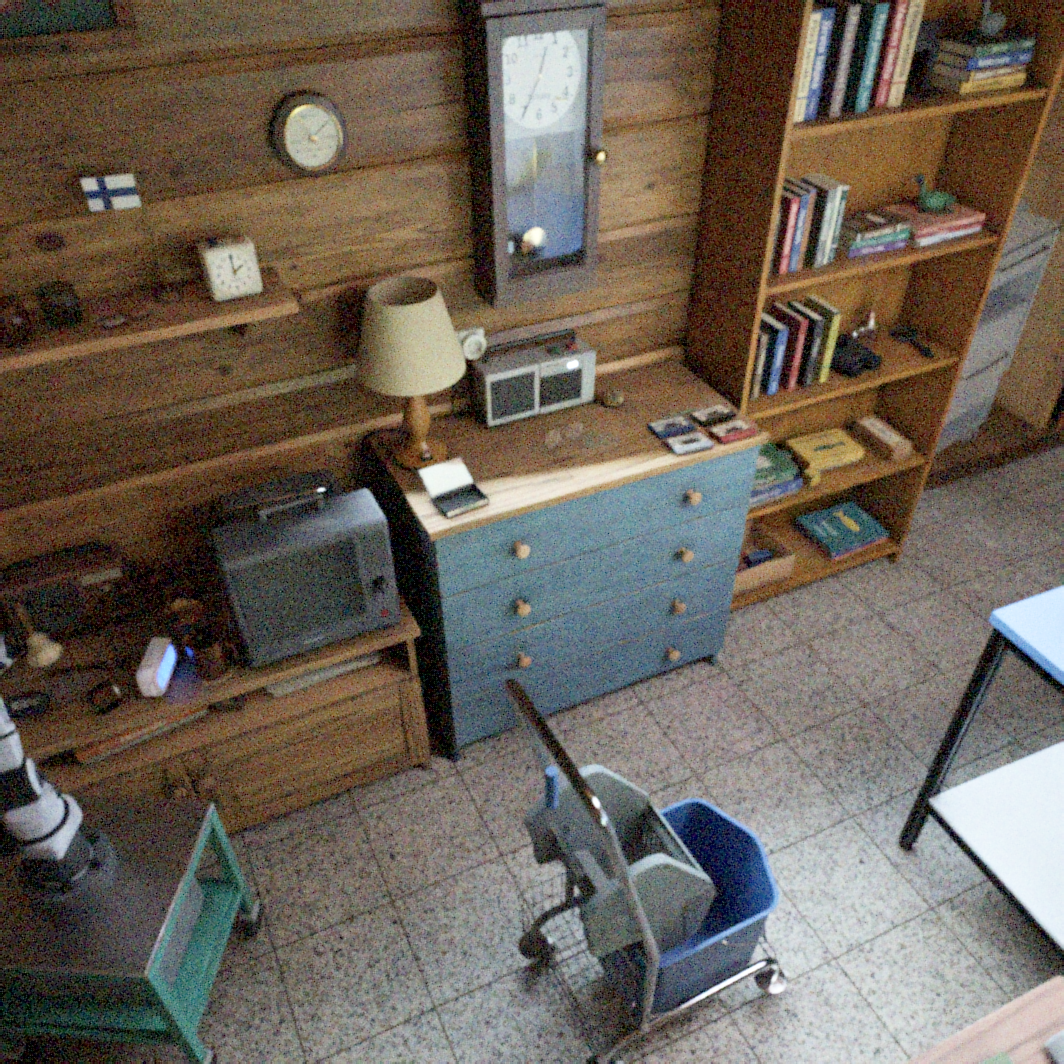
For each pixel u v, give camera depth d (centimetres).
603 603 244.0
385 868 237.2
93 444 204.4
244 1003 211.8
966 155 249.3
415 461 219.1
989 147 242.3
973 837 215.1
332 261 202.3
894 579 318.0
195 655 202.4
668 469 221.8
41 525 210.7
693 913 173.7
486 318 227.5
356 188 195.0
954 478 362.0
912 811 231.0
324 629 210.6
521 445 227.5
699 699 278.5
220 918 203.2
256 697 228.0
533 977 215.5
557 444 227.6
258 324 203.9
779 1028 206.1
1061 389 387.9
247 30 169.5
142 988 169.3
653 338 253.2
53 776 210.9
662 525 235.1
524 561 221.7
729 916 211.1
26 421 195.3
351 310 211.2
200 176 180.9
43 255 177.6
